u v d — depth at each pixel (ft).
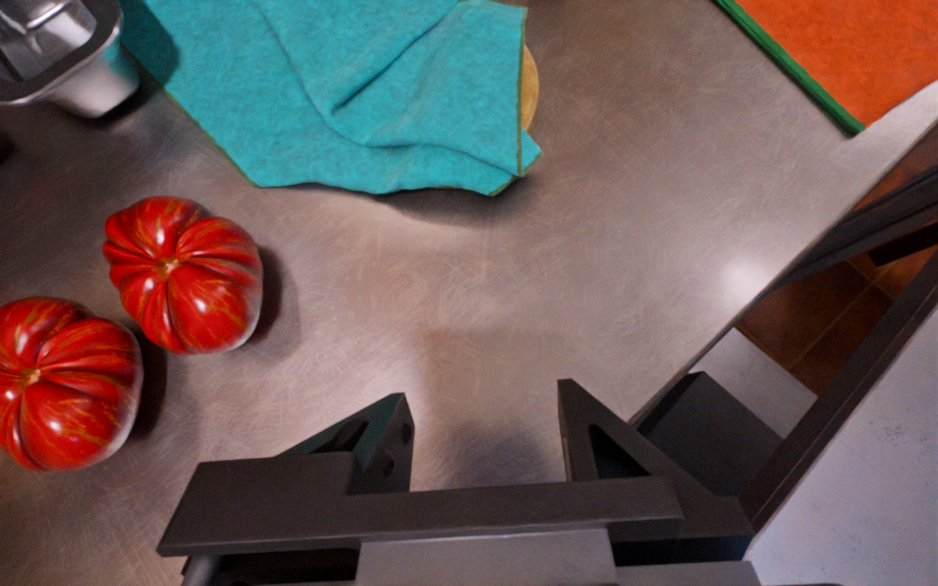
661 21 1.283
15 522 1.033
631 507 0.251
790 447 1.102
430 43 1.243
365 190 1.168
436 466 1.025
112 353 0.970
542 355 1.075
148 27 1.342
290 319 1.120
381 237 1.162
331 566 0.281
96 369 0.940
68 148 1.264
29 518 1.034
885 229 1.870
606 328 1.083
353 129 1.189
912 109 1.185
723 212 1.140
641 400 1.040
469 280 1.126
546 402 1.048
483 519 0.256
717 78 1.231
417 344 1.093
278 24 1.280
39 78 1.034
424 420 1.050
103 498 1.038
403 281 1.132
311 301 1.129
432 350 1.088
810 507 0.955
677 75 1.239
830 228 1.122
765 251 1.111
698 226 1.134
